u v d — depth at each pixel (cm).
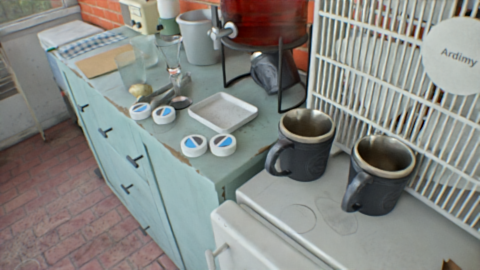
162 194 87.2
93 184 173.8
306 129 56.2
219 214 49.5
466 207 43.3
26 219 153.2
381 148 47.9
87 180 176.7
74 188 171.6
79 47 110.4
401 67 41.3
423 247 41.2
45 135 204.3
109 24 175.5
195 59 90.3
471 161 40.7
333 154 57.9
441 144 42.9
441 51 34.9
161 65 93.3
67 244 140.2
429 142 42.1
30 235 144.6
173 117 67.7
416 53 40.4
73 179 177.8
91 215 155.0
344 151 59.7
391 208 45.9
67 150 201.5
